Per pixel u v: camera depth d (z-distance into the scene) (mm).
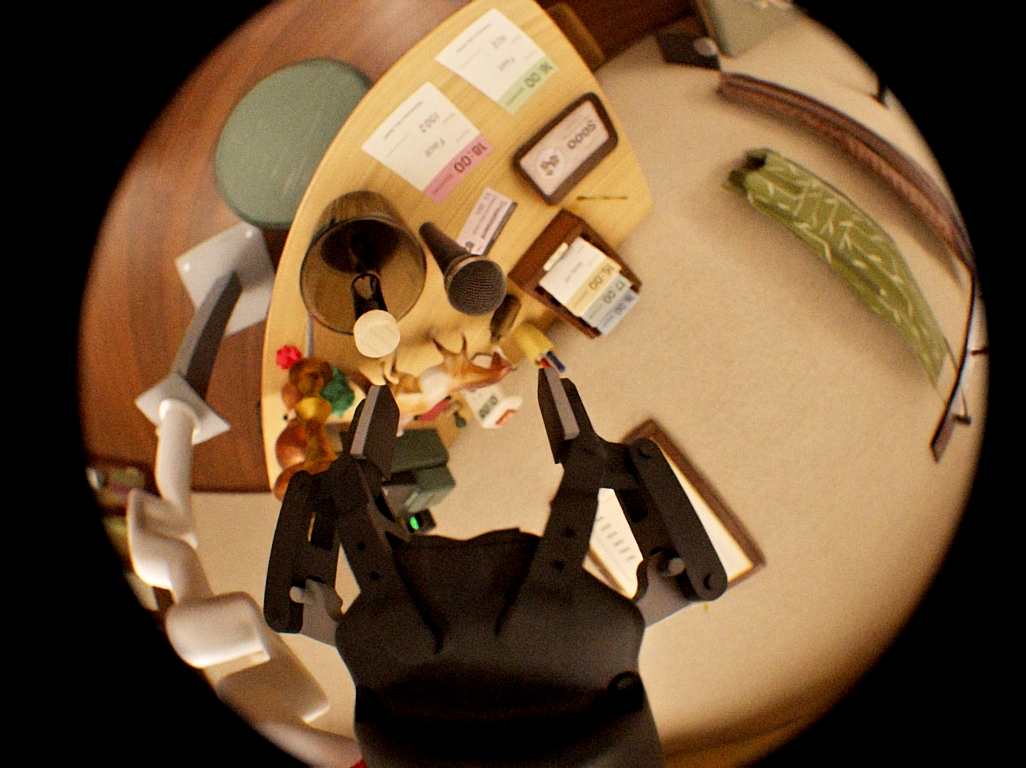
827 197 182
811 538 220
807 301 287
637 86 487
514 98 192
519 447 619
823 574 170
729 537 317
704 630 287
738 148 338
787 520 265
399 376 345
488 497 661
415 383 335
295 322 246
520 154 257
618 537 442
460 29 92
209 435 290
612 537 449
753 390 348
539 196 329
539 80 180
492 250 363
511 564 53
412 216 256
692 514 60
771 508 292
